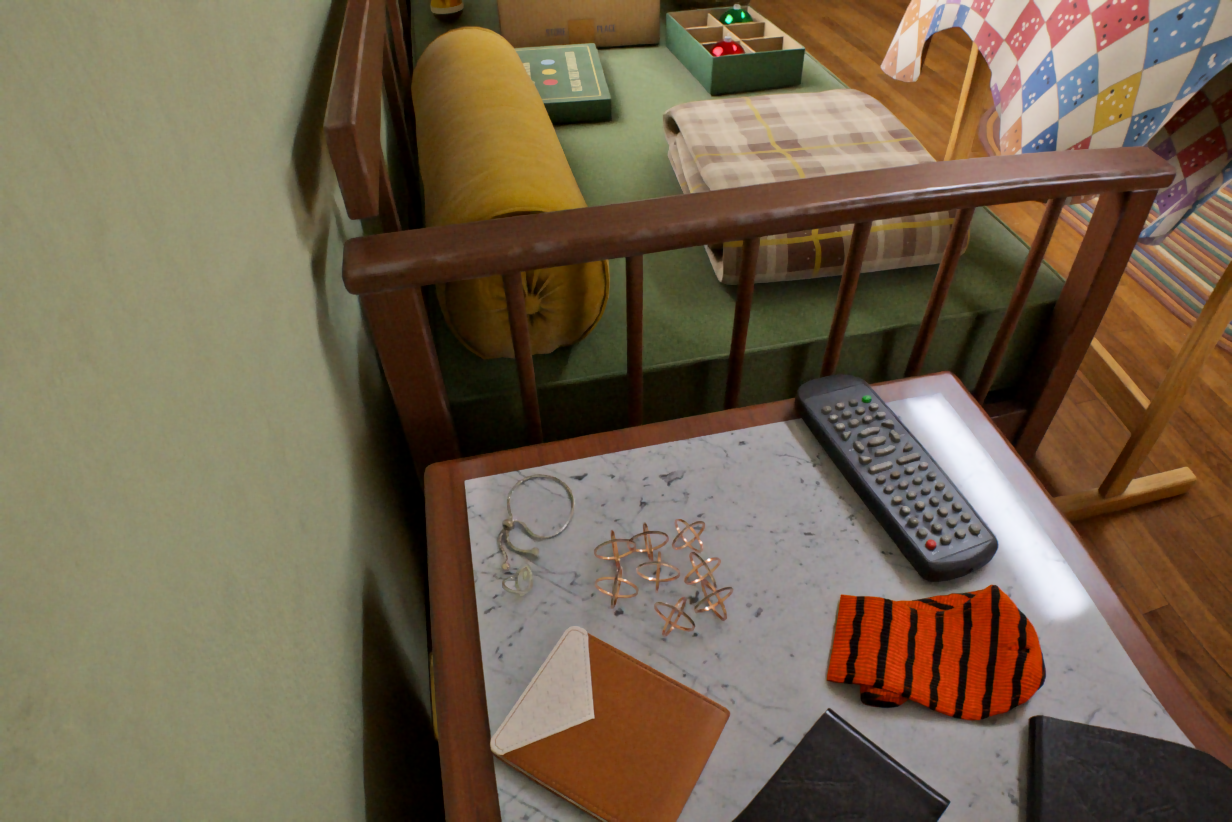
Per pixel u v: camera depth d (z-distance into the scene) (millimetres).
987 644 440
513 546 509
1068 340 834
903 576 489
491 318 702
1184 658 971
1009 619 443
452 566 505
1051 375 872
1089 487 1205
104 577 216
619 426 825
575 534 518
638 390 746
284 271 502
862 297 828
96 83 255
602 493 544
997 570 490
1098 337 1487
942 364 881
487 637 463
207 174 374
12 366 186
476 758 412
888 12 3039
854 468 536
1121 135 786
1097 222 754
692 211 617
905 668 431
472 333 712
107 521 225
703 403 831
